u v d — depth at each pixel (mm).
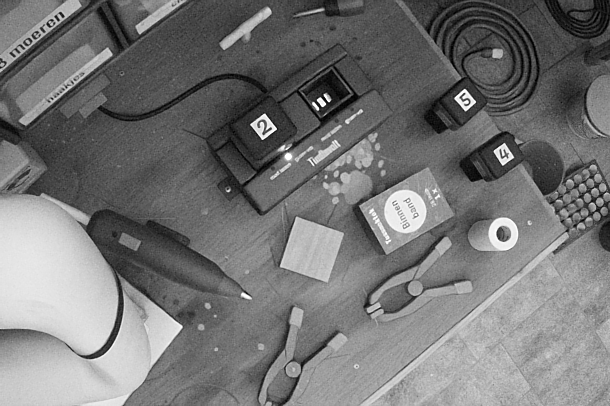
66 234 308
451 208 802
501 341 1815
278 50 729
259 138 606
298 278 778
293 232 746
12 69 298
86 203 713
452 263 813
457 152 792
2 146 615
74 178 706
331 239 756
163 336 744
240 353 778
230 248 756
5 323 303
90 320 347
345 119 683
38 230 288
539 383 1860
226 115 730
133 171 719
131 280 738
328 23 735
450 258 812
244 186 674
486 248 773
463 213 806
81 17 302
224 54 717
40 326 318
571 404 1894
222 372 777
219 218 748
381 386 823
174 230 709
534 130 1737
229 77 714
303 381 781
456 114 689
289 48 731
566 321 1847
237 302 768
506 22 1664
